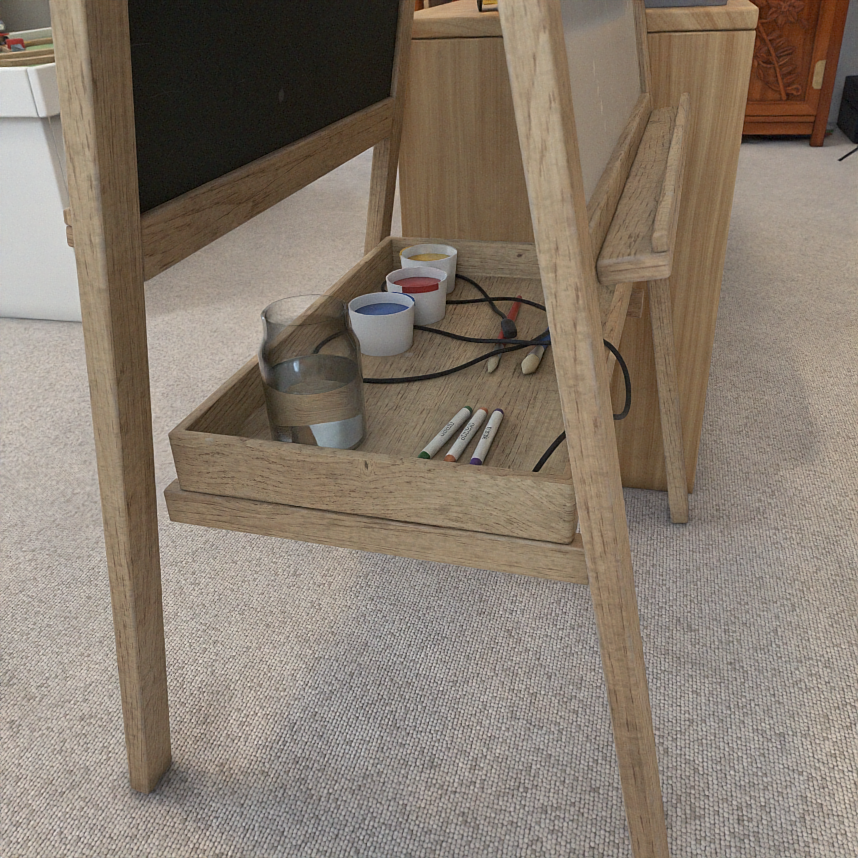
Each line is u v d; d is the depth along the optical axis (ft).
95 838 2.241
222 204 1.865
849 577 3.014
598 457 1.399
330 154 2.406
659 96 2.804
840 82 10.242
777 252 6.185
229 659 2.799
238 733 2.526
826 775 2.306
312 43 2.144
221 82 1.764
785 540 3.217
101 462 1.751
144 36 1.474
